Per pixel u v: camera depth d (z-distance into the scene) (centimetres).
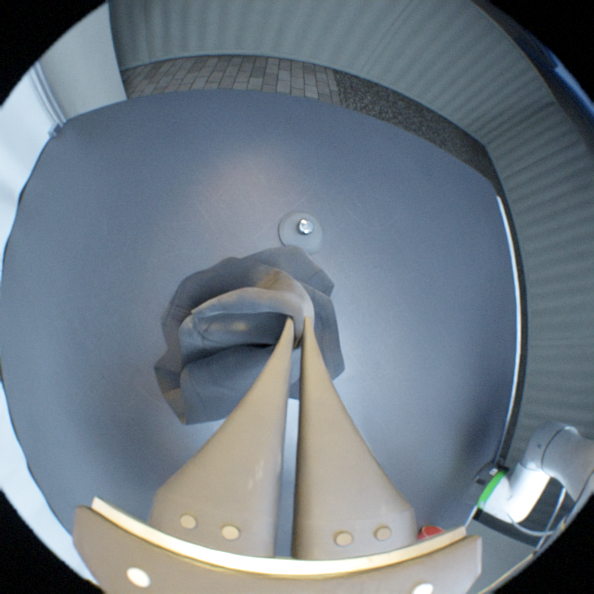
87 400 21.8
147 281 26.6
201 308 15.9
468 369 39.0
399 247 36.8
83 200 24.1
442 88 153.2
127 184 26.6
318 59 148.7
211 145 30.6
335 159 35.8
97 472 19.6
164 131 28.7
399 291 35.7
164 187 28.2
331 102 149.0
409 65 135.2
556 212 136.3
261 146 32.6
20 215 18.5
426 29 75.4
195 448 25.5
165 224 27.9
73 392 21.1
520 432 169.7
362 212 35.6
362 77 167.8
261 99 33.9
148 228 27.2
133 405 24.1
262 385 7.8
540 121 103.4
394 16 72.0
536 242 178.6
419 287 37.0
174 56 114.3
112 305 24.9
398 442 33.2
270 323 13.3
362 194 36.1
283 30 108.1
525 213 188.8
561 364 133.4
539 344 173.4
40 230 20.9
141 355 25.4
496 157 212.6
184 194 28.9
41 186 20.6
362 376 32.6
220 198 30.2
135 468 22.2
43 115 13.0
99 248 24.8
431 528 31.8
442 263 39.3
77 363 22.1
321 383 8.2
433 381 36.1
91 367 22.8
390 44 112.4
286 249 29.8
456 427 37.2
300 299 14.0
